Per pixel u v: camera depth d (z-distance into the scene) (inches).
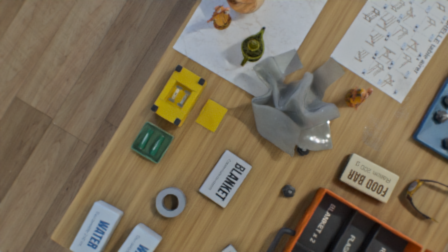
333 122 36.81
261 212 36.42
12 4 67.79
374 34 37.18
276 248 36.27
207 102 36.79
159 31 67.57
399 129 36.78
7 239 65.91
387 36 37.17
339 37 37.19
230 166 36.12
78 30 67.57
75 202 36.48
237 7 34.80
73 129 66.79
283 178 36.57
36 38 67.51
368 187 35.43
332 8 37.32
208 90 36.96
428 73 37.03
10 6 67.77
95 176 36.59
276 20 37.20
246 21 37.20
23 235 65.94
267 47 37.08
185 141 36.74
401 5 37.31
